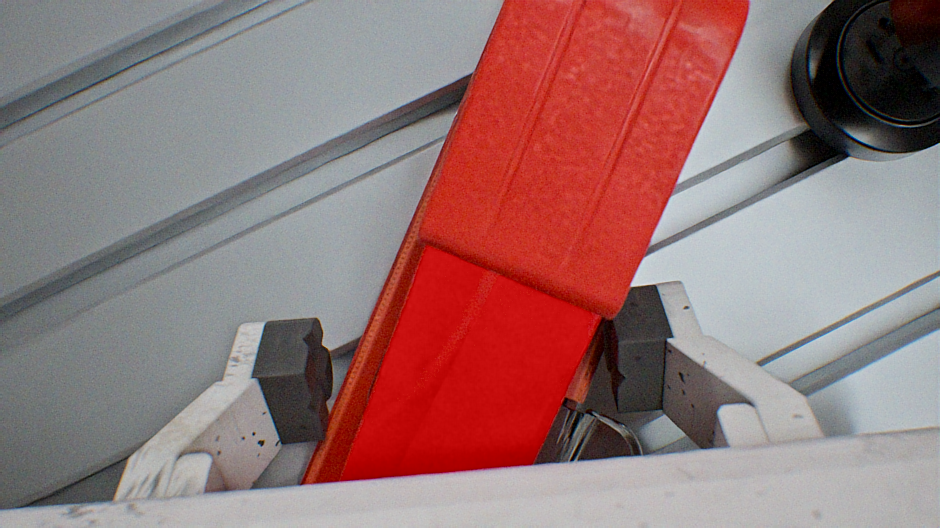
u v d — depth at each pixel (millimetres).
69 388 170
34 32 177
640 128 114
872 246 171
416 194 173
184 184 174
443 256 124
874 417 168
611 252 118
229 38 177
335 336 170
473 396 125
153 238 178
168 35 182
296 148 174
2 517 110
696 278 171
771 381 125
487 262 122
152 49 185
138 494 120
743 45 176
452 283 124
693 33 111
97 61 178
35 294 176
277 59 176
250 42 177
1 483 168
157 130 175
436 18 177
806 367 181
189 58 177
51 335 171
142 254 184
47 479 168
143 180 174
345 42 176
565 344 124
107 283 184
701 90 112
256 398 140
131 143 175
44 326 172
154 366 170
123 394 170
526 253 120
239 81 176
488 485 106
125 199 173
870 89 164
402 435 126
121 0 178
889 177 173
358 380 157
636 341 137
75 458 168
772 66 175
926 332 170
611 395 169
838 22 166
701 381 132
